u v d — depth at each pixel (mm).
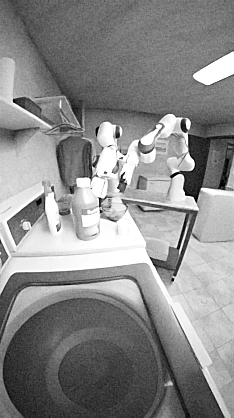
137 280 356
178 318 247
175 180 1072
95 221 538
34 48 578
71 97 1883
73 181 1912
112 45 747
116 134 936
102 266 427
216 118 2374
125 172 727
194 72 1034
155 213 3083
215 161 3639
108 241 561
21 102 482
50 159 1482
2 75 298
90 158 1820
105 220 745
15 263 396
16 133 701
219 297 1092
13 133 691
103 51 830
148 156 721
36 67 743
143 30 545
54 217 548
